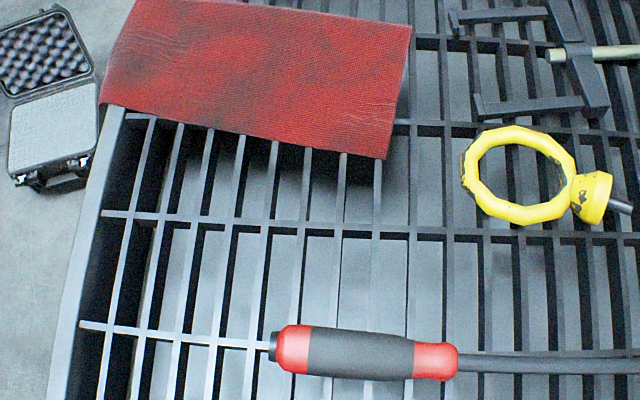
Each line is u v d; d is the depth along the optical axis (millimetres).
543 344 515
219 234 584
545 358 377
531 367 375
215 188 607
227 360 527
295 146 623
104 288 473
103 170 478
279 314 545
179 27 546
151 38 538
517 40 521
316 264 565
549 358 377
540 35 675
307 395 509
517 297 426
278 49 525
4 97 1535
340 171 470
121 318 438
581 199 412
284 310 546
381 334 383
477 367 376
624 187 579
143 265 565
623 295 408
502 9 518
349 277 557
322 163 612
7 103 1524
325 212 588
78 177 1308
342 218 452
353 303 545
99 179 474
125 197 517
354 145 473
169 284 563
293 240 577
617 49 490
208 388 399
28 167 1254
